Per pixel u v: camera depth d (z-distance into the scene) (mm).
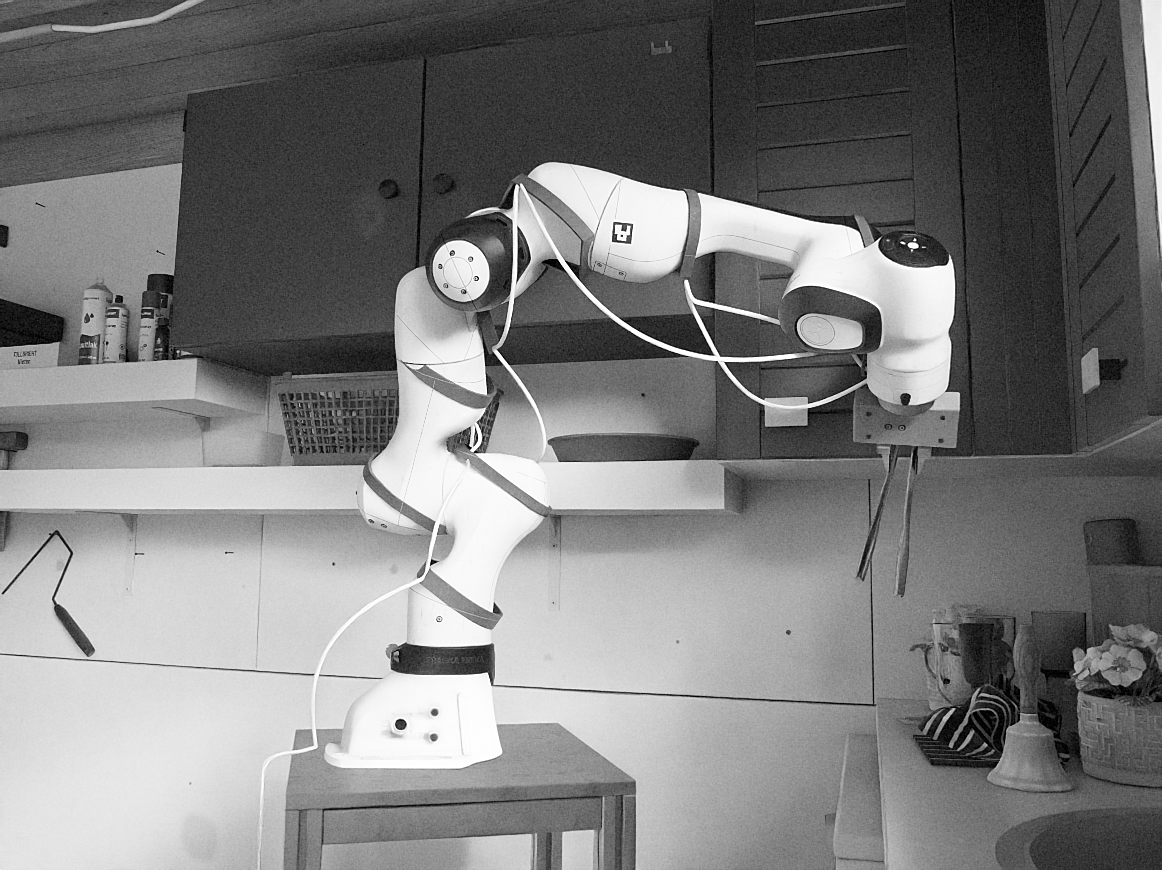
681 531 1685
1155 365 875
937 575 1557
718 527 1668
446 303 1093
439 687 1197
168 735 1933
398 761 1154
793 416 1280
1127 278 928
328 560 1876
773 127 1366
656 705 1661
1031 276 1242
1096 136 1031
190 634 1946
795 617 1613
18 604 2082
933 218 1287
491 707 1243
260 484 1686
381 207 1591
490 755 1211
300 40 1770
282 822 1837
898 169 1308
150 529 2005
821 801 1565
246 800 1865
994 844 759
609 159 1485
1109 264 996
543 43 1542
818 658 1594
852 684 1574
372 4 1650
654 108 1474
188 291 1683
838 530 1610
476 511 1226
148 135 2071
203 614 1943
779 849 1575
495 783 1082
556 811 1083
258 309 1636
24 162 2167
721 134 1386
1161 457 1210
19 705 2049
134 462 2037
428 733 1181
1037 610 1508
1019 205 1257
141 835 1923
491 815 1065
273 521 1922
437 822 1050
